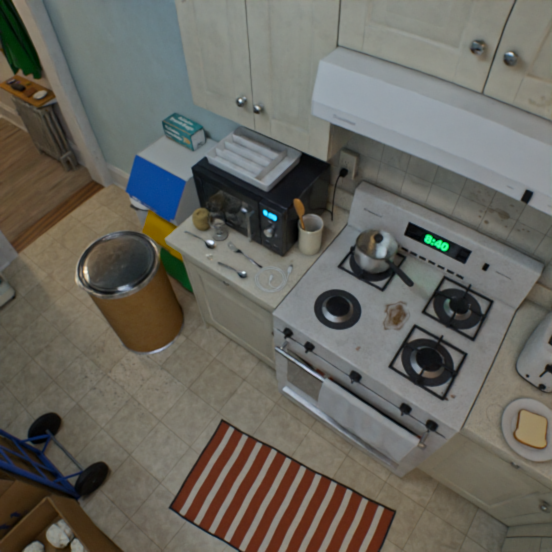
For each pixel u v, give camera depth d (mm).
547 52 772
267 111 1372
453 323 1557
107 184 3430
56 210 3296
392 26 938
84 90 2755
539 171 836
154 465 2152
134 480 2108
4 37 2575
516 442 1284
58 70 2607
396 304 1616
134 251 2166
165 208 2090
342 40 1035
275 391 2365
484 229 1544
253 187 1645
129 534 1952
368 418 1553
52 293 2825
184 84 2073
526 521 1656
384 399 1518
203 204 1883
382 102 973
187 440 2224
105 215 3245
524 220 1408
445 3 822
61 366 2502
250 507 2016
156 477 2116
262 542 1919
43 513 1589
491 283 1581
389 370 1459
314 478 2085
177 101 2205
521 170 858
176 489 2079
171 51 1962
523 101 857
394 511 1973
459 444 1560
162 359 2508
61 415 2321
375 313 1596
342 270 1722
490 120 852
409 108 942
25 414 2325
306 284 1687
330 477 2089
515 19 764
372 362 1479
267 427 2250
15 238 3140
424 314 1577
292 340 1671
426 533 1906
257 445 2192
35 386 2427
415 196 1645
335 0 969
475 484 1718
